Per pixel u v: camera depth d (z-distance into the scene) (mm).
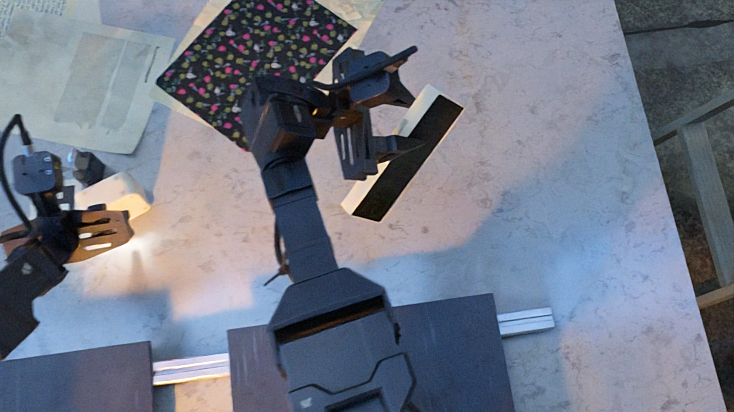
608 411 971
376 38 1145
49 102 1112
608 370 987
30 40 1144
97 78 1125
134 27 1153
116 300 1019
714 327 1904
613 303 1015
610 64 1129
